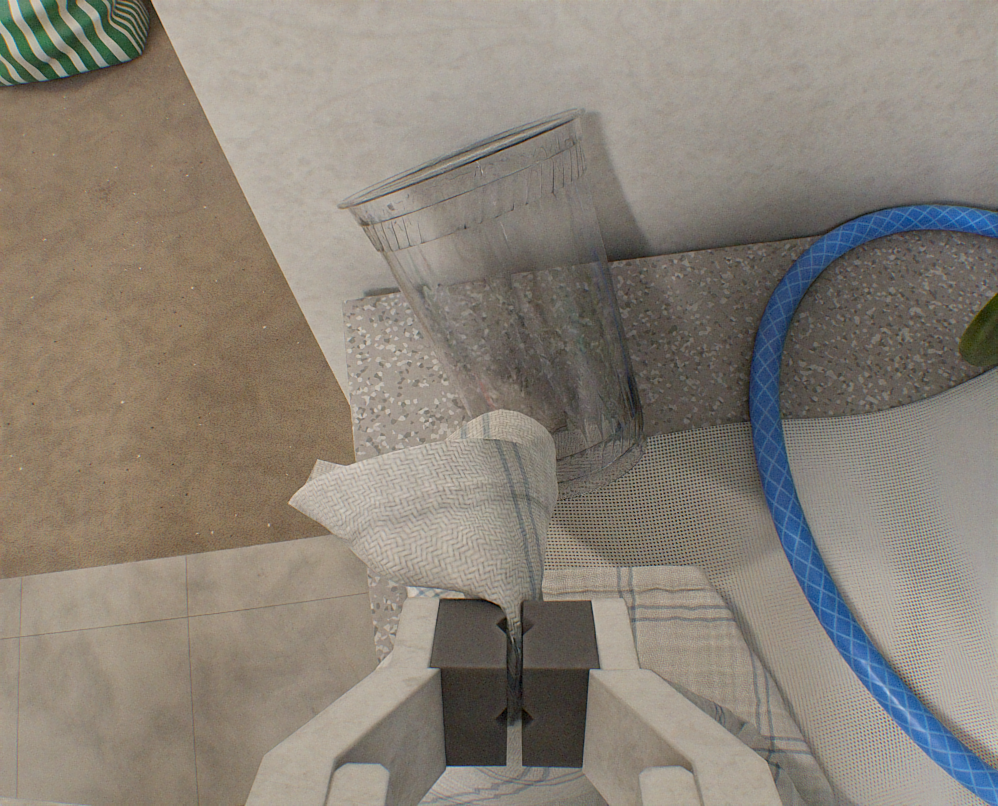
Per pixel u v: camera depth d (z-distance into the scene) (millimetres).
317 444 1315
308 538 1251
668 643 312
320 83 278
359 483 114
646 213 390
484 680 93
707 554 331
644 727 83
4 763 1109
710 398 361
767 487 332
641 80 302
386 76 280
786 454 348
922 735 285
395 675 90
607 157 344
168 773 1106
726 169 365
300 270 388
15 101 1663
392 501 112
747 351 370
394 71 279
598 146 336
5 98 1668
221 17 242
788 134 346
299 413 1338
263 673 1166
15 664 1170
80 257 1480
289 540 1250
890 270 388
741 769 74
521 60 283
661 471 347
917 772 293
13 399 1359
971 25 292
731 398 361
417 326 378
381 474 114
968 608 319
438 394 364
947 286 384
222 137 294
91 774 1104
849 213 416
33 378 1375
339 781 73
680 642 311
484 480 116
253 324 1409
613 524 338
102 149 1591
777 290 371
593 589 324
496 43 274
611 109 315
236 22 245
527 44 276
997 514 335
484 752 98
